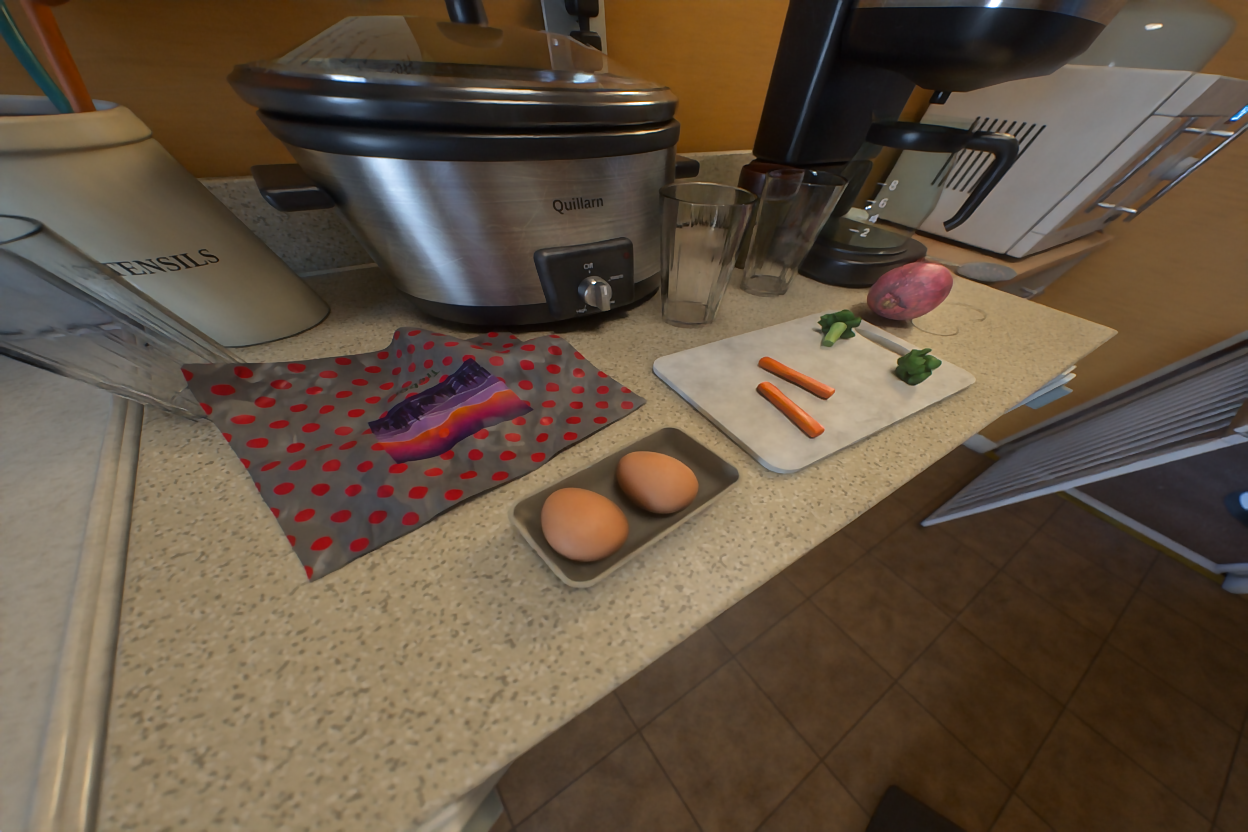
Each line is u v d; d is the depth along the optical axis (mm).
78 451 215
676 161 316
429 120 179
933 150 329
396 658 151
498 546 187
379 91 169
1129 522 1200
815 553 1071
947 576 1044
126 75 248
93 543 176
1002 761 767
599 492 209
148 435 224
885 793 719
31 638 151
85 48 233
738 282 426
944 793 728
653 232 301
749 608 953
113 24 232
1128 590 1045
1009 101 549
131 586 165
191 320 260
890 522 1159
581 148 211
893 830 645
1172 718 837
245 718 136
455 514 199
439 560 181
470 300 280
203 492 199
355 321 324
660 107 231
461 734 136
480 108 179
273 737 133
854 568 1045
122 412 236
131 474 210
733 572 185
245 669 146
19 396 243
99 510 188
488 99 178
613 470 213
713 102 461
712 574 183
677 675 841
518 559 183
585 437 243
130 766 125
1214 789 755
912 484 1271
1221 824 719
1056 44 253
